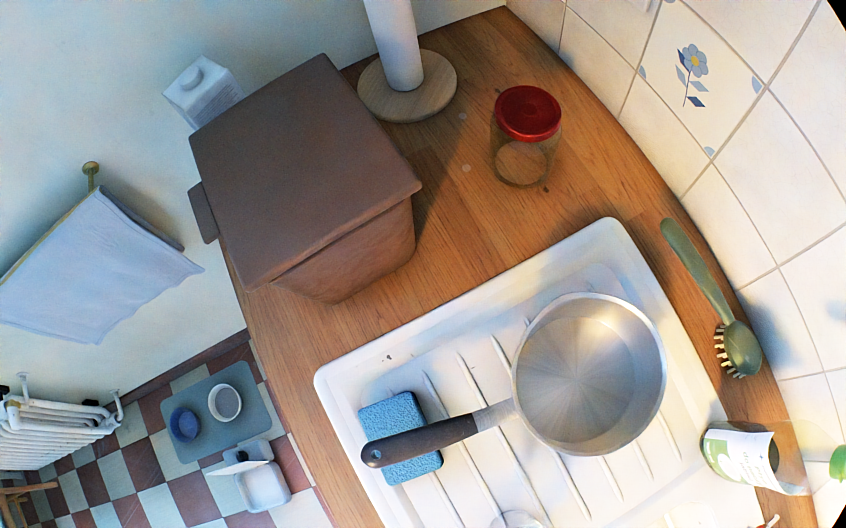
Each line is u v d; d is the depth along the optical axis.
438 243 0.552
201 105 0.436
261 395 1.432
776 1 0.206
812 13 0.176
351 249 0.411
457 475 0.469
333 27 0.581
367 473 0.475
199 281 1.023
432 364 0.513
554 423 0.466
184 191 0.730
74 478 1.405
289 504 1.303
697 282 0.455
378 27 0.487
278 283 0.394
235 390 1.399
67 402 1.200
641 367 0.449
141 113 0.530
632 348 0.467
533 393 0.480
